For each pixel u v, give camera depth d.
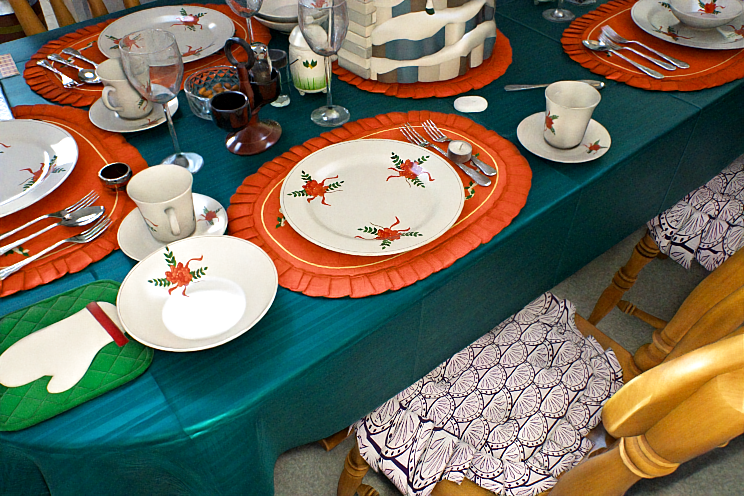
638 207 1.201
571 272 1.154
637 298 1.828
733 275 0.898
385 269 0.855
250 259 0.829
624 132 1.091
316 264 0.862
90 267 0.869
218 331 0.771
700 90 1.185
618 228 1.193
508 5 1.466
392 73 1.183
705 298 0.938
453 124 1.105
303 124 1.120
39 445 0.681
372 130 1.098
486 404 1.017
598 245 1.171
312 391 0.783
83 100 1.175
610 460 0.642
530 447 0.963
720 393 0.469
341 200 0.947
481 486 0.949
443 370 1.081
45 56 1.294
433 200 0.943
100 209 0.939
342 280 0.839
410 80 1.193
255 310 0.778
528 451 0.962
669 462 0.568
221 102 1.017
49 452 0.686
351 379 0.829
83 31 1.375
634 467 0.602
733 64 1.244
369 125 1.105
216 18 1.376
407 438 1.007
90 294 0.823
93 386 0.723
